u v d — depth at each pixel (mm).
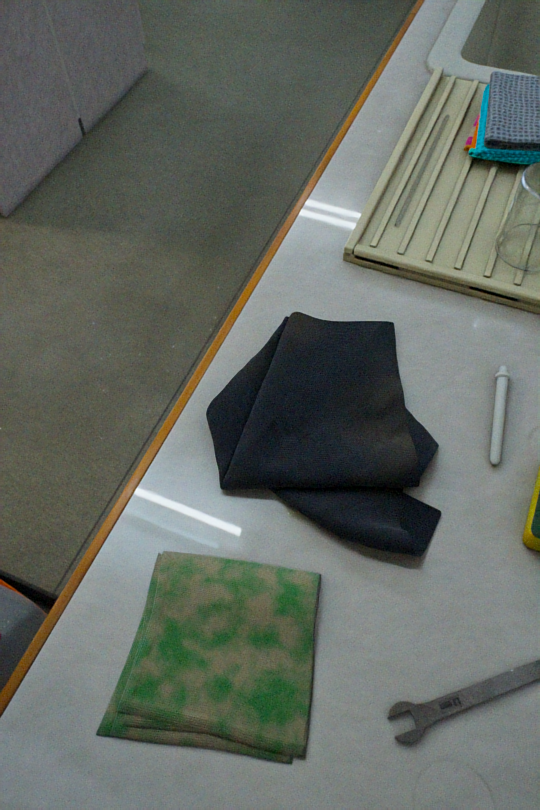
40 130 2133
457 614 523
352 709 485
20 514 1516
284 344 652
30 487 1555
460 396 642
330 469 575
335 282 735
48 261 1994
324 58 2613
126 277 1946
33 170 2162
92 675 504
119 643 517
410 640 512
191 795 457
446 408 635
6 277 1959
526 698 487
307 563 550
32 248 2029
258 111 2417
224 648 507
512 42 1372
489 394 643
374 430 616
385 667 501
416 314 705
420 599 530
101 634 521
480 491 583
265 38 2713
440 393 645
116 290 1917
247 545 560
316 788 458
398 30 2719
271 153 2271
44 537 1482
